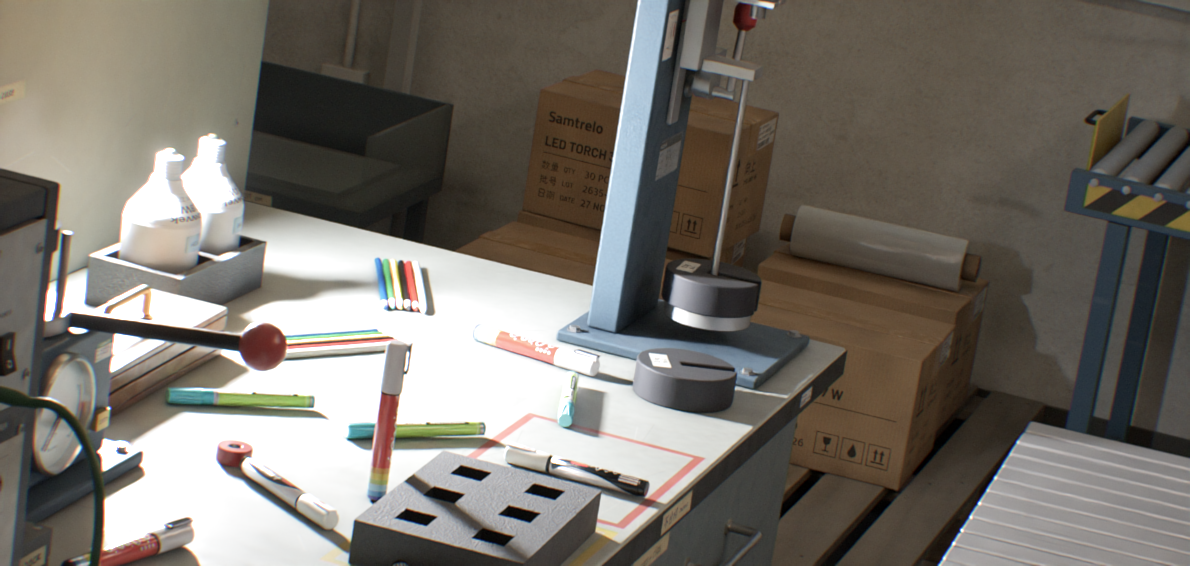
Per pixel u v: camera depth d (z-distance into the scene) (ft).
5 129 10.062
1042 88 18.633
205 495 8.917
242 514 8.820
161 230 10.366
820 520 16.181
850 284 17.893
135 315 9.904
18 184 7.321
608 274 10.891
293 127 19.839
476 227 19.995
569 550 8.891
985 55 18.704
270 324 8.730
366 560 8.575
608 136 18.043
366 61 20.004
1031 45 18.601
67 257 8.660
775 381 10.827
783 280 17.979
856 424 16.815
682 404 10.338
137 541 8.338
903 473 16.860
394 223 20.173
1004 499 10.364
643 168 10.778
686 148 17.882
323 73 19.988
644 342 10.892
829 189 19.189
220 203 10.664
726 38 19.203
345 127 19.722
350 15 19.896
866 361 16.725
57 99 10.359
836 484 16.771
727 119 18.124
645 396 10.391
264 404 9.705
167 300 10.109
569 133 18.131
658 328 11.082
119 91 10.785
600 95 18.214
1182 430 18.783
